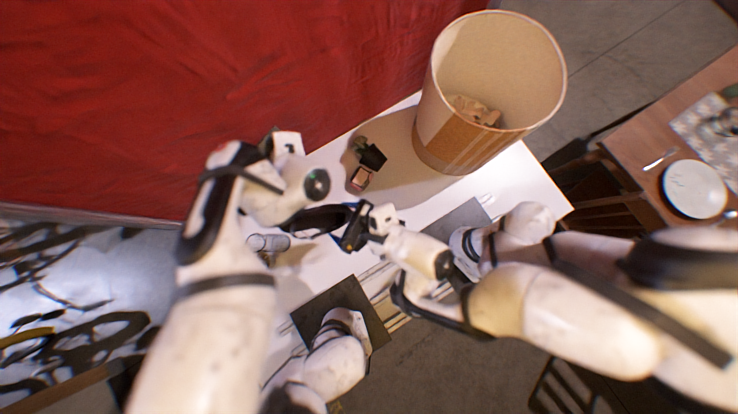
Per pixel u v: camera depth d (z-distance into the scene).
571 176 1.759
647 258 0.254
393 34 0.691
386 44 0.708
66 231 1.690
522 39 0.729
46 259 1.657
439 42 0.692
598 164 1.775
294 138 0.532
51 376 1.532
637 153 0.993
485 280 0.367
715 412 0.232
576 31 1.970
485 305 0.349
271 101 0.662
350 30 0.604
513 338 1.571
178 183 0.744
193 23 0.413
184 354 0.206
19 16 0.308
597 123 1.831
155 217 0.835
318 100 0.766
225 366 0.213
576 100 1.864
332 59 0.648
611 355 0.235
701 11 2.003
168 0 0.370
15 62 0.340
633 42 1.952
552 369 1.539
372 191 0.997
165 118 0.538
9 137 0.411
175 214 0.889
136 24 0.372
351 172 1.011
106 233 1.687
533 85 0.773
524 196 0.994
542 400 1.509
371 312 0.872
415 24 0.712
